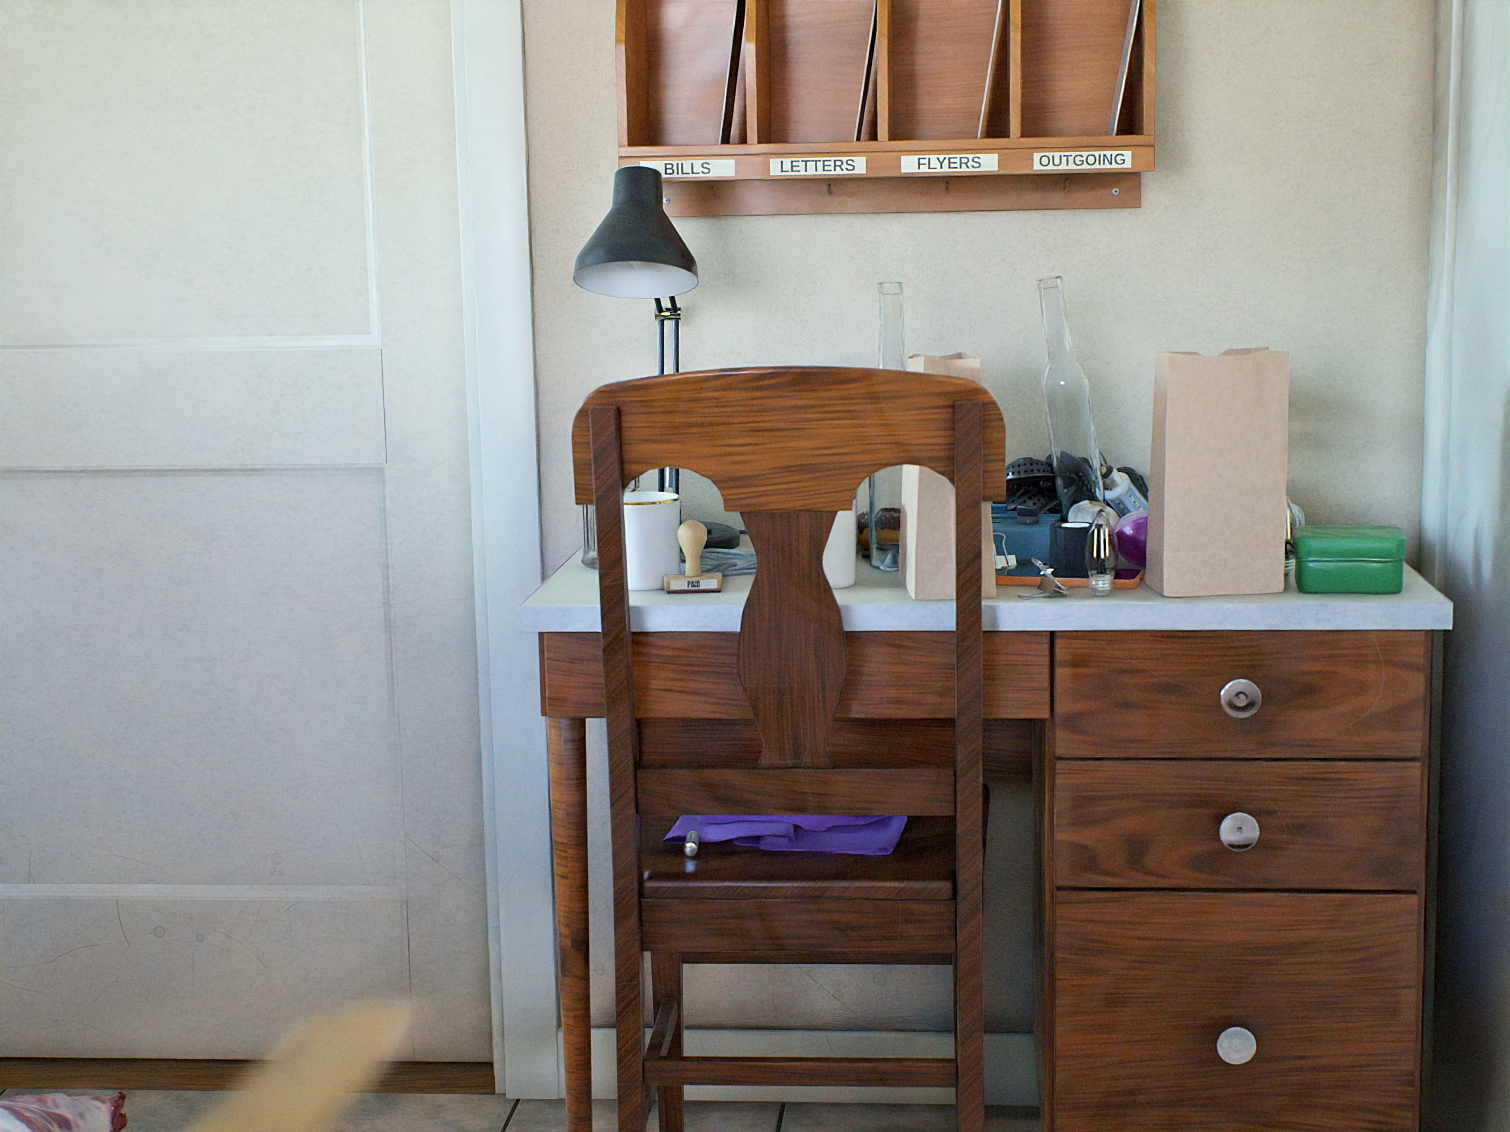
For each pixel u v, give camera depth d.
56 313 3.008
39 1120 2.593
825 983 2.965
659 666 2.415
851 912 2.403
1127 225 2.776
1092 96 2.746
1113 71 2.739
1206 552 2.372
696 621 2.391
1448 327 2.675
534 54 2.804
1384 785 2.369
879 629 2.375
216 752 3.087
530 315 2.842
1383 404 2.784
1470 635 2.588
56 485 3.046
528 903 2.966
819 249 2.813
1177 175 2.761
